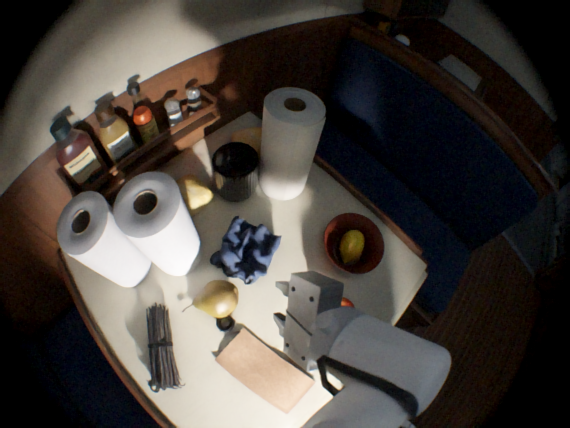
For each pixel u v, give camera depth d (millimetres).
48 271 550
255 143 721
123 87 435
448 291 874
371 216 694
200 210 650
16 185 335
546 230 1726
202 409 441
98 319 495
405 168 1059
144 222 382
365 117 1054
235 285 580
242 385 478
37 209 422
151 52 423
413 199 1057
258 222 655
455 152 811
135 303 530
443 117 766
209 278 580
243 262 590
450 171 880
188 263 539
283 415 453
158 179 419
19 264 433
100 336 473
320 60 890
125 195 399
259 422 440
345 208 697
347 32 850
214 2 425
